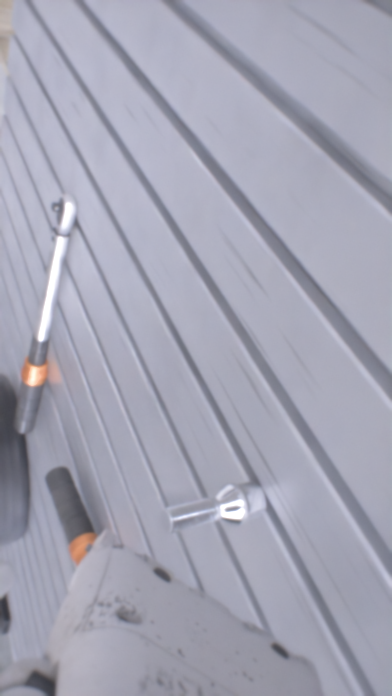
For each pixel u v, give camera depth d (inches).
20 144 26.31
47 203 22.97
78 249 19.89
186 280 13.14
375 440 8.38
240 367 11.41
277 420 10.45
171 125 13.36
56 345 23.22
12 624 37.26
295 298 9.76
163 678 4.13
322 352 9.26
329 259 8.97
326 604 10.00
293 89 9.43
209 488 12.86
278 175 9.94
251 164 10.61
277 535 10.76
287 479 10.30
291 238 9.75
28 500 29.56
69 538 19.48
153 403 15.22
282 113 9.81
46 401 25.28
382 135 7.88
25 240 26.70
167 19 13.08
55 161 21.61
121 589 5.12
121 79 15.62
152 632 4.64
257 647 5.77
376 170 8.06
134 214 15.47
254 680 4.95
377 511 8.44
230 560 12.35
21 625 34.44
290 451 10.17
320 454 9.80
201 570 13.46
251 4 10.27
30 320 26.90
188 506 10.34
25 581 32.43
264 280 10.50
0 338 34.44
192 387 13.24
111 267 17.24
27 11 23.72
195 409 13.18
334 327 9.11
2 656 246.57
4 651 240.54
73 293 20.74
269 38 9.89
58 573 25.54
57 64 20.59
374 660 8.69
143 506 16.31
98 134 17.44
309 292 9.67
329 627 9.70
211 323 12.28
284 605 10.64
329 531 9.40
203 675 4.50
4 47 43.52
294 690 5.27
